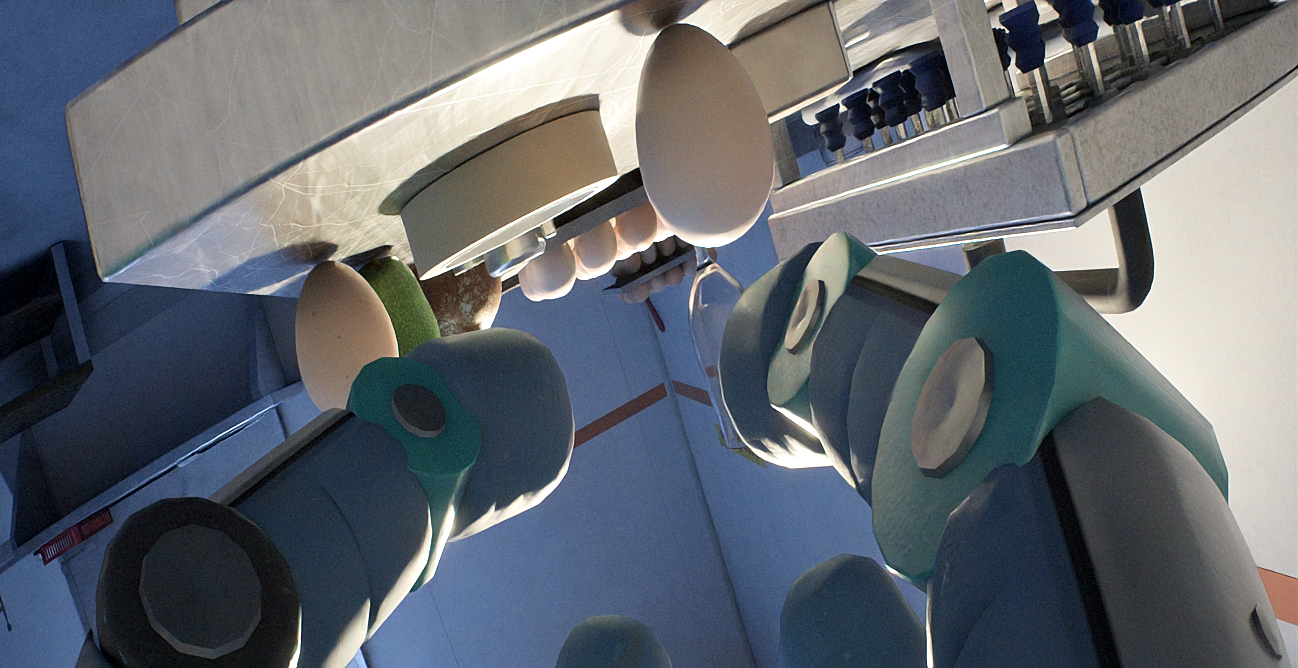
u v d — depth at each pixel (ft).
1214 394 2.665
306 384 1.031
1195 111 1.138
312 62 0.571
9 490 9.451
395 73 0.588
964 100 1.211
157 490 10.066
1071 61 2.041
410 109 0.601
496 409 0.258
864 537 6.631
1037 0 2.493
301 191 0.651
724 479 10.736
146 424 10.104
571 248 2.693
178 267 0.639
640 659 0.321
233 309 10.407
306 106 0.571
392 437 0.222
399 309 1.314
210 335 10.328
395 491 0.211
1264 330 2.340
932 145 1.335
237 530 0.168
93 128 0.525
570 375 11.663
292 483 0.190
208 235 0.605
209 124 0.552
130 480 8.491
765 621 11.009
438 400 0.244
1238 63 1.172
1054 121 1.259
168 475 10.107
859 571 0.308
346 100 0.579
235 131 0.558
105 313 9.864
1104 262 3.096
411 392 0.239
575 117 0.994
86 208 0.527
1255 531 2.582
